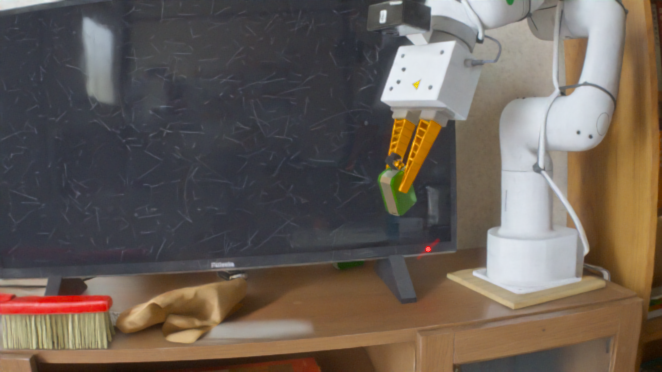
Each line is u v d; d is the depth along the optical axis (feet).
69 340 2.163
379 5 2.080
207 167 2.576
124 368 3.177
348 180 2.675
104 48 2.434
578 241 2.604
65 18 2.385
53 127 2.448
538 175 2.523
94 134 2.481
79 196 2.508
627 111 2.847
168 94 2.506
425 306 2.492
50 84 2.418
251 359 3.322
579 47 3.274
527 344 2.253
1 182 2.442
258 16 2.514
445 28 2.129
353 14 2.572
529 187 2.537
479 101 3.469
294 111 2.597
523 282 2.539
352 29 2.581
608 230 3.125
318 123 2.619
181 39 2.480
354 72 2.610
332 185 2.668
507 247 2.566
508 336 2.234
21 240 2.492
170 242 2.598
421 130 2.171
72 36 2.403
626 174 2.910
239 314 2.496
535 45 3.473
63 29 2.391
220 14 2.489
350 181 2.677
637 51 2.678
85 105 2.457
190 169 2.566
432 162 2.720
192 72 2.508
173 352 2.114
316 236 2.690
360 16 2.578
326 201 2.674
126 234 2.564
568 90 3.476
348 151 2.656
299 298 2.703
